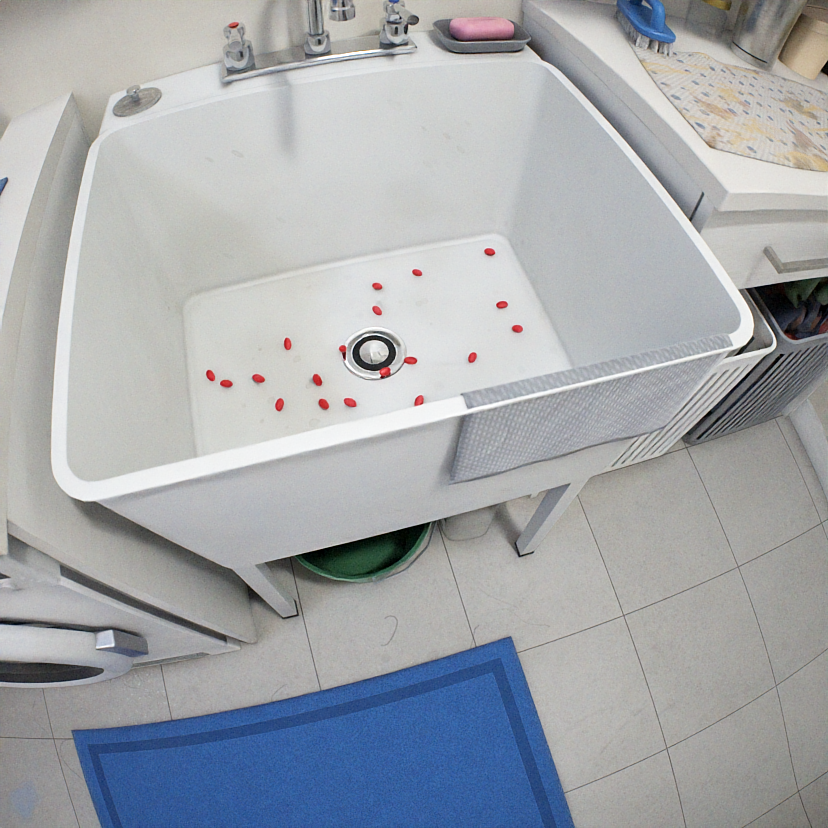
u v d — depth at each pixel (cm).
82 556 47.3
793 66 64.6
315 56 61.8
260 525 53.9
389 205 81.1
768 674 106.9
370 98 65.0
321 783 98.8
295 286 86.1
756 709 103.0
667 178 53.4
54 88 57.5
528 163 76.9
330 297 85.0
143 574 61.7
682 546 122.6
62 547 43.8
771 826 87.4
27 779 91.9
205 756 100.0
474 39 63.2
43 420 45.8
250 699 107.0
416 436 43.3
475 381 78.4
